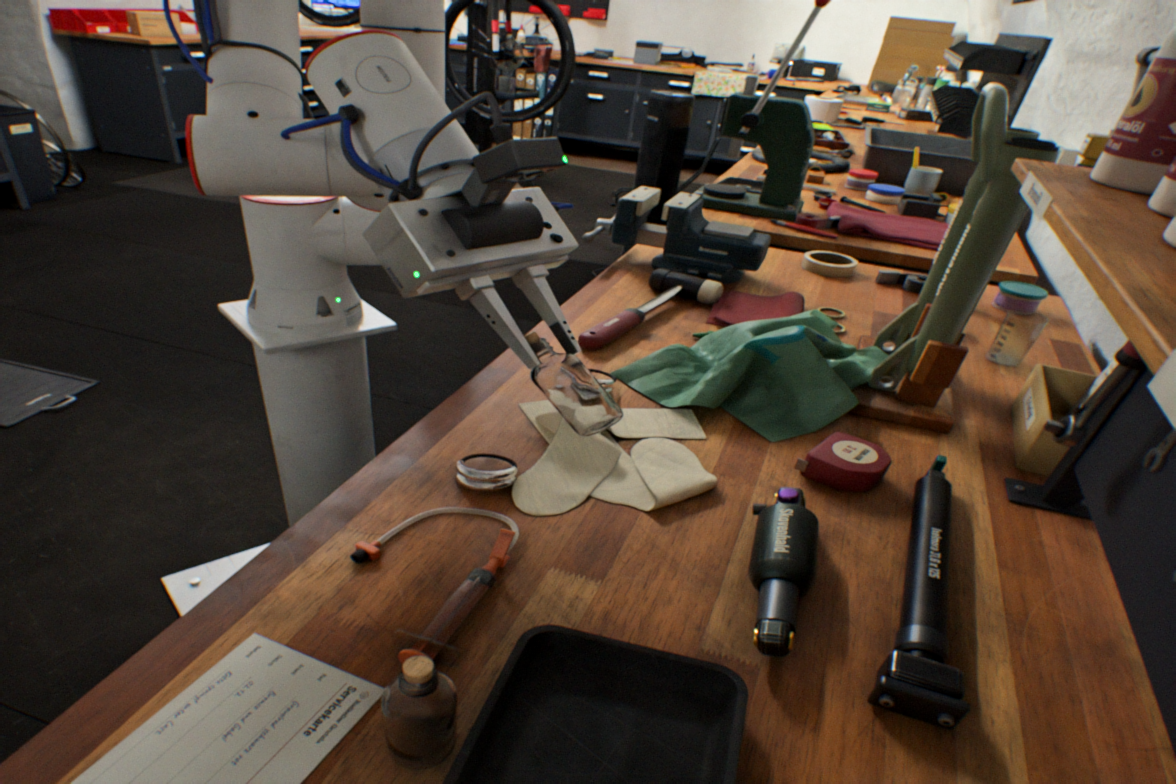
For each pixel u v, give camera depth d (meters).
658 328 1.030
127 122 4.503
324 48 0.530
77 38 4.257
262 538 1.651
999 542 0.662
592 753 0.444
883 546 0.645
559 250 0.572
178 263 3.089
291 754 0.428
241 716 0.447
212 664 0.480
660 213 2.828
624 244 1.244
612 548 0.615
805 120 1.505
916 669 0.483
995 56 2.251
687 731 0.462
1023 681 0.521
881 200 1.840
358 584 0.555
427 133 0.481
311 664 0.486
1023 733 0.482
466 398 0.816
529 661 0.497
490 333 2.714
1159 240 0.369
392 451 0.714
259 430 2.033
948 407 0.852
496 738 0.446
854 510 0.689
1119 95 1.384
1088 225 0.385
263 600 0.533
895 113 3.684
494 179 0.491
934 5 4.897
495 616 0.538
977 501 0.718
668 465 0.726
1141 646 0.482
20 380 2.156
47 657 1.324
